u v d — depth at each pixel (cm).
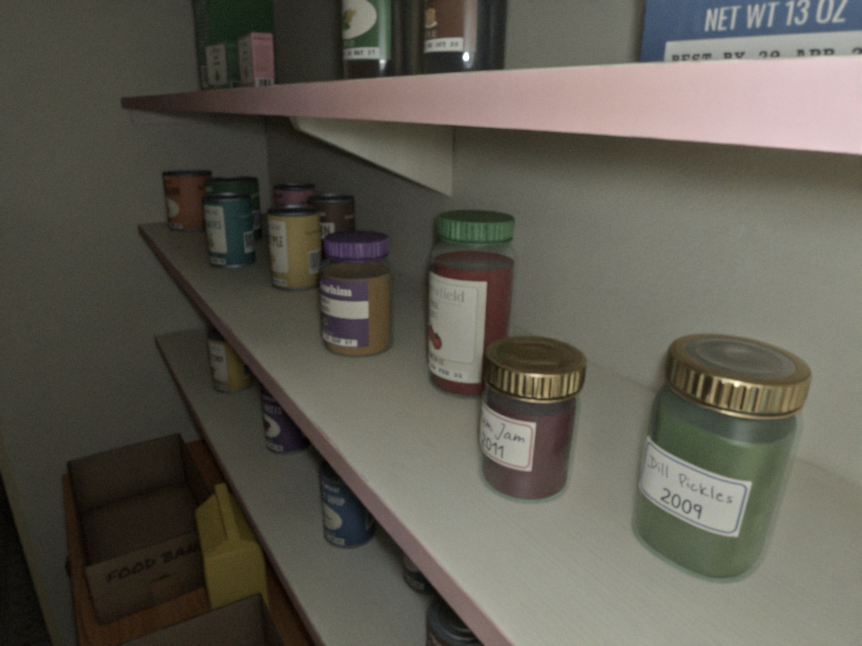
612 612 31.3
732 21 27.7
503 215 52.6
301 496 83.2
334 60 103.0
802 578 33.7
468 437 48.2
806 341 44.3
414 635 61.3
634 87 18.0
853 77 13.1
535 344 41.0
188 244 111.9
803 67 13.9
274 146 136.3
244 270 95.1
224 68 85.3
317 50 108.2
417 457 45.2
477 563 34.7
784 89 14.4
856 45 23.9
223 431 99.2
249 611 88.8
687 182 50.5
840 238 41.0
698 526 32.3
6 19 107.0
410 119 29.0
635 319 57.7
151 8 119.5
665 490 33.4
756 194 45.6
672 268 53.2
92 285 129.3
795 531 37.7
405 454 45.6
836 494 41.4
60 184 120.1
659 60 31.2
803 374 30.3
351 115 34.3
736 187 46.9
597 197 59.1
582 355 39.3
